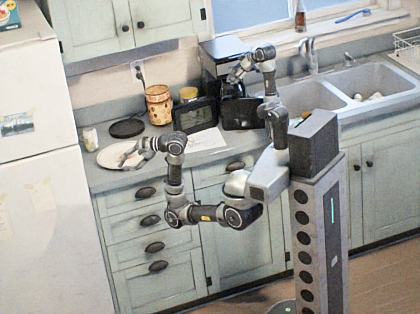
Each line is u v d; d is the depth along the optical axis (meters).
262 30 4.404
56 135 3.340
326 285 3.249
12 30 3.322
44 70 3.207
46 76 3.220
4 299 3.579
